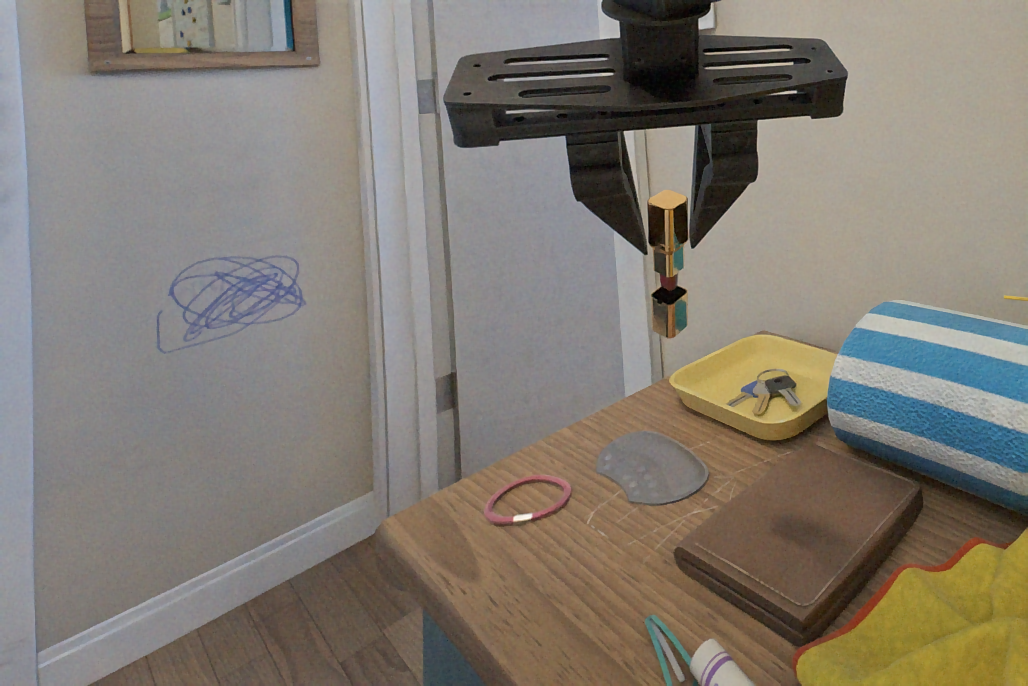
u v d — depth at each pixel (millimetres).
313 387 1328
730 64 283
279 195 1302
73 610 1103
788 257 668
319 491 1332
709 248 742
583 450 470
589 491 425
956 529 375
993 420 376
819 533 355
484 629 329
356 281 1388
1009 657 260
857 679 270
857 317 617
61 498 1095
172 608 1174
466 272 1459
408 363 1410
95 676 1109
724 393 532
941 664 267
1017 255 518
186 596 1186
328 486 1342
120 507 1141
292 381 1305
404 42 1429
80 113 1121
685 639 315
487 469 455
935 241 563
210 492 1218
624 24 243
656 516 398
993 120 526
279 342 1292
